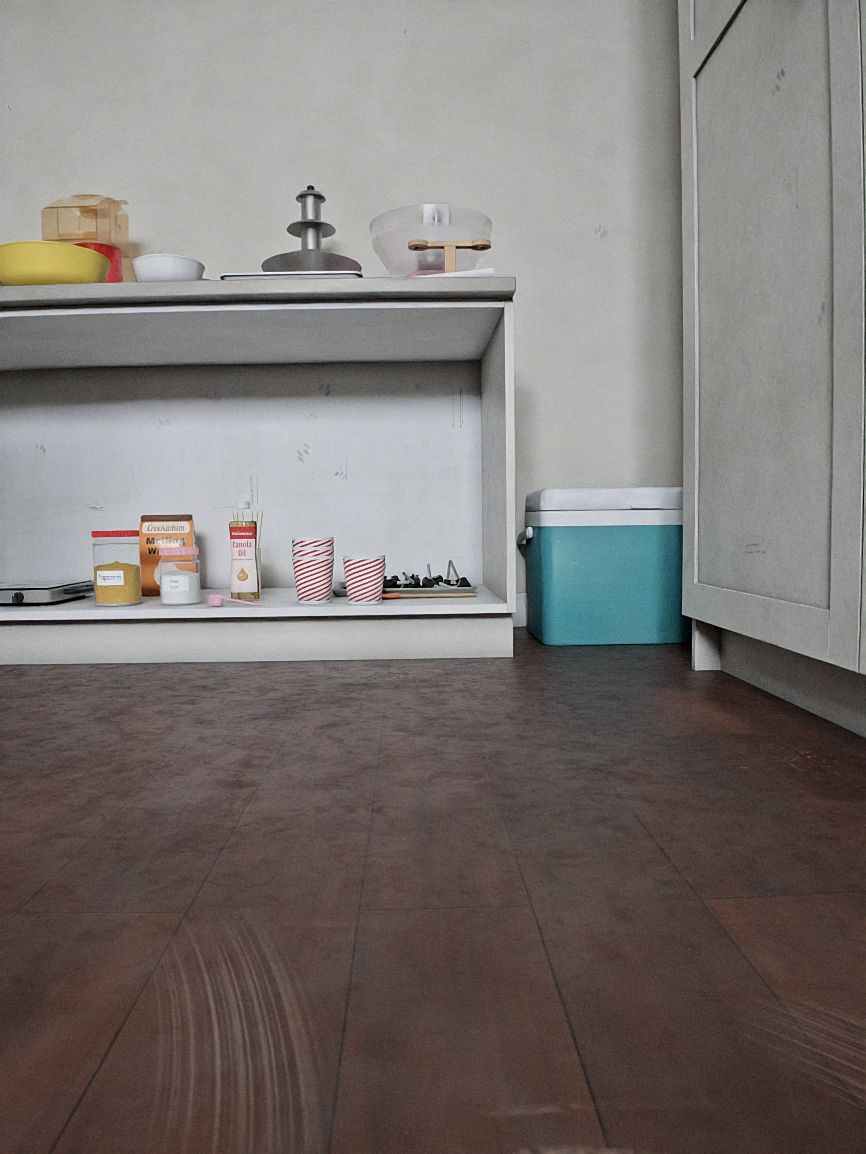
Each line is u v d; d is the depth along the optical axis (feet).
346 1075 1.297
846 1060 1.294
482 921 1.820
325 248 6.838
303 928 1.796
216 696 4.311
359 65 6.724
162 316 5.189
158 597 6.124
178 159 6.751
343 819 2.477
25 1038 1.385
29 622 5.371
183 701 4.193
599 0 6.723
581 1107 1.212
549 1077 1.284
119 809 2.574
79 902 1.920
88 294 4.917
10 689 4.536
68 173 6.738
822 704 3.627
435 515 6.947
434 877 2.056
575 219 6.865
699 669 4.855
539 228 6.864
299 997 1.525
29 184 6.736
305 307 5.095
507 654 5.459
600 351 6.956
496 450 5.746
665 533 5.862
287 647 5.422
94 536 5.434
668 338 6.960
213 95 6.716
